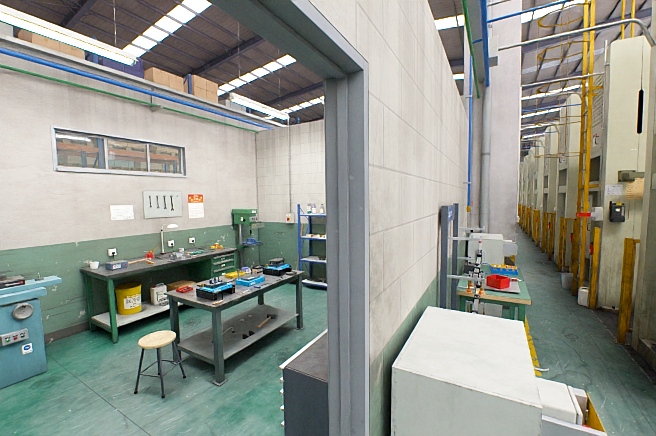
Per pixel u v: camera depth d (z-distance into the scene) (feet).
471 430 2.706
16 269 10.270
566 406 2.517
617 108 12.800
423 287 4.897
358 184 2.574
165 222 15.141
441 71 5.974
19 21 6.937
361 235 2.597
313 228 18.721
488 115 13.339
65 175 11.452
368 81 2.561
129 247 13.635
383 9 2.854
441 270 6.031
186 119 16.008
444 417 2.828
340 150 2.596
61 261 11.412
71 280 11.710
